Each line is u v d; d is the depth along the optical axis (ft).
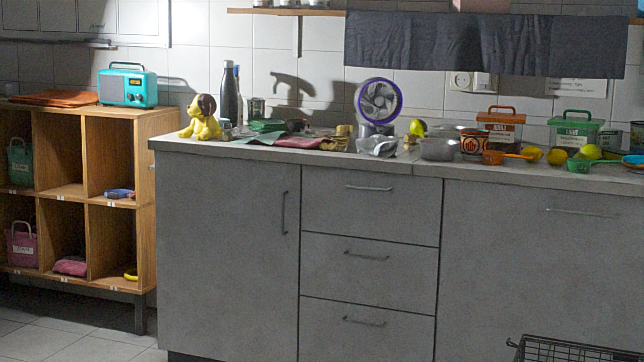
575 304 8.038
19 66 12.288
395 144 8.617
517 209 8.069
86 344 10.871
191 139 9.432
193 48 11.170
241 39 10.886
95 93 11.486
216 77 11.126
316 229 8.902
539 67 8.762
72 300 12.463
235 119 10.327
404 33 9.220
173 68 11.341
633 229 7.707
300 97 10.737
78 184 11.818
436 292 8.540
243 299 9.404
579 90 9.455
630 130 8.906
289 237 9.039
